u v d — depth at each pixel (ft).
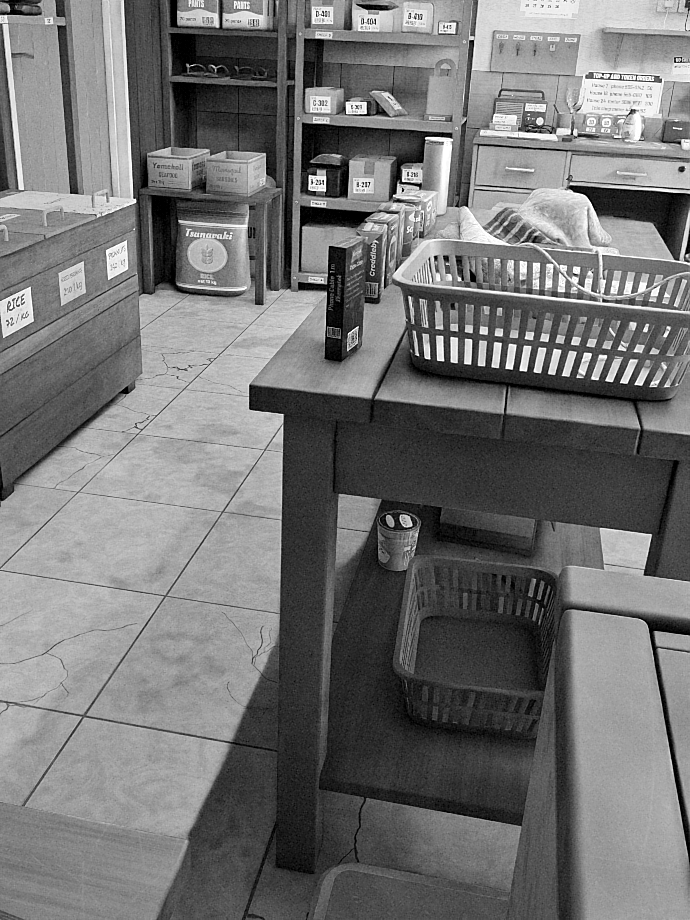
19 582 6.653
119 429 9.219
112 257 9.100
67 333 8.392
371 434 3.488
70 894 1.498
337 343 3.539
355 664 4.988
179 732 5.324
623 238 6.076
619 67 13.297
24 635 6.086
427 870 4.510
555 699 1.564
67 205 8.915
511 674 4.945
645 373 3.557
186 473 8.383
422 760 4.348
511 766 4.337
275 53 14.161
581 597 1.650
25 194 9.373
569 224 5.348
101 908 1.477
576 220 5.297
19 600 6.448
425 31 12.659
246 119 14.657
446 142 6.323
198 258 13.608
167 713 5.459
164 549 7.157
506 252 3.949
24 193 9.424
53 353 8.155
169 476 8.313
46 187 11.152
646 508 3.388
